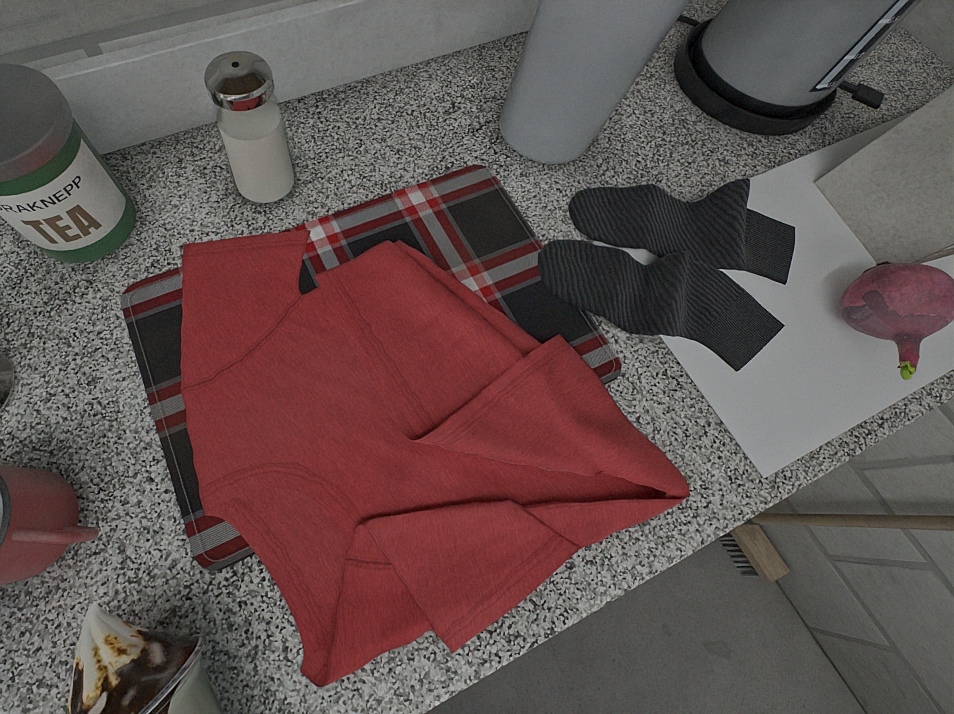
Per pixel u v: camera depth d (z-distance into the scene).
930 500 0.796
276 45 0.452
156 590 0.334
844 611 1.029
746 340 0.422
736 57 0.492
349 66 0.510
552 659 1.093
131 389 0.388
